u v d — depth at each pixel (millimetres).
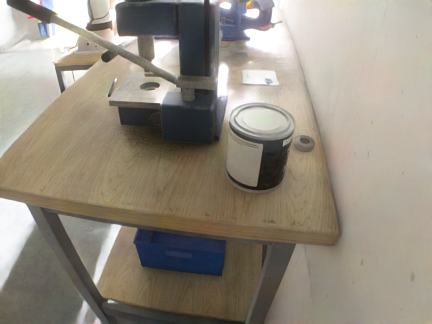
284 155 482
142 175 554
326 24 641
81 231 1525
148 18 529
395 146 303
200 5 501
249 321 834
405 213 266
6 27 3707
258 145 455
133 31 549
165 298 1010
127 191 523
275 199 509
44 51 3847
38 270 1326
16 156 599
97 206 500
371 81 381
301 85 849
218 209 493
